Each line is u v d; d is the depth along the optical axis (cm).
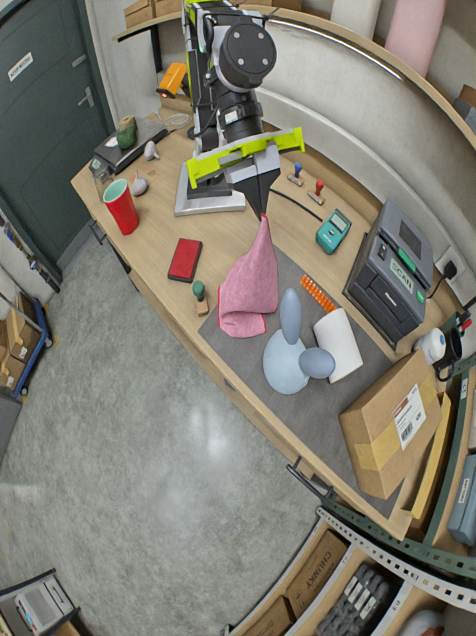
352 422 33.5
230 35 12.3
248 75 14.8
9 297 101.6
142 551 91.5
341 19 17.2
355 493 33.8
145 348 136.7
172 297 47.9
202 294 42.8
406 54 13.3
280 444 100.0
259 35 12.8
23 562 55.5
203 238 53.6
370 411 30.1
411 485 32.5
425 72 13.4
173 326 119.9
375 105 34.6
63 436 111.2
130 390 126.9
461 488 26.9
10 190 72.8
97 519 94.7
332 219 53.7
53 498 92.7
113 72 86.7
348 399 40.5
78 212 147.0
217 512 104.6
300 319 29.0
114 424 118.7
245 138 22.4
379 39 20.1
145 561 89.1
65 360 130.7
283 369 34.0
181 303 47.4
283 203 58.8
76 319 142.5
